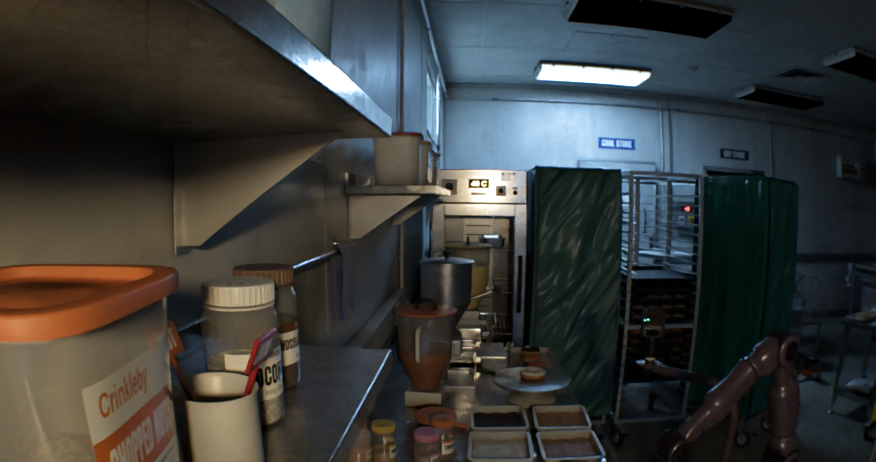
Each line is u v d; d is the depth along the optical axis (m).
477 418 1.603
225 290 0.387
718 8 2.969
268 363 0.405
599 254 3.123
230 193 0.588
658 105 6.176
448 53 4.977
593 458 1.247
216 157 0.586
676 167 6.229
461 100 6.400
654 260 4.666
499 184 3.188
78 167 0.397
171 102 0.343
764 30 3.173
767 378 2.899
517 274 3.227
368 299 1.844
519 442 1.413
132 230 0.496
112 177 0.454
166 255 0.569
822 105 4.802
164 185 0.560
